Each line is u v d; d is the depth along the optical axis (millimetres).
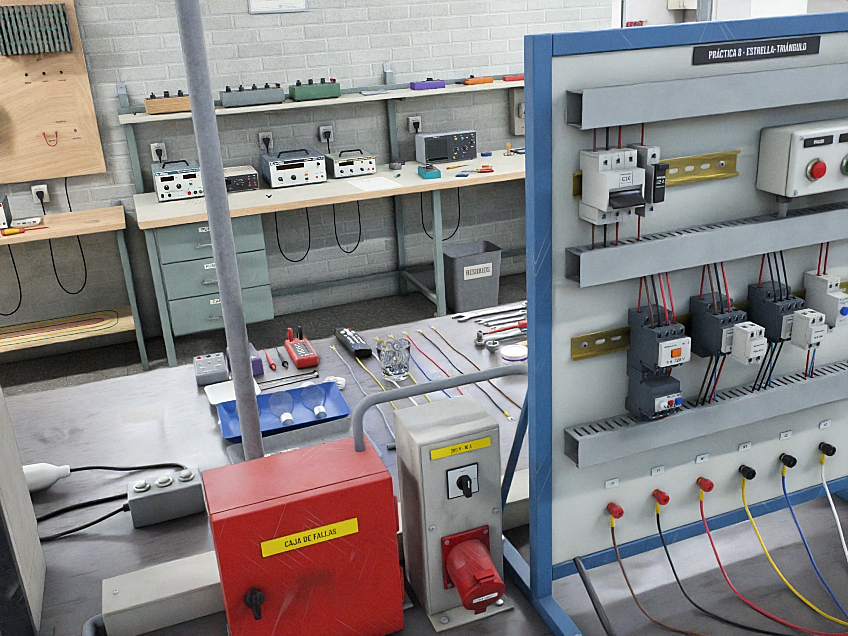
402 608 1173
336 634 1145
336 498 1074
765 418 1201
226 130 4486
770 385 1208
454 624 1194
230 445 1739
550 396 1092
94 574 1355
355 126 4735
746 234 1079
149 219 3785
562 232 1022
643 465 1198
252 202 4009
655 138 1028
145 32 4191
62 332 4169
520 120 5015
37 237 3852
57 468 1608
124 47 4179
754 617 1179
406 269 5098
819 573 1241
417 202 5023
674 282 1111
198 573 1255
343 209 4868
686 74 1014
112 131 4283
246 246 3999
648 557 1318
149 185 4433
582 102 932
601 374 1116
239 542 1043
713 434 1230
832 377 1225
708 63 1019
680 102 978
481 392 1910
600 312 1083
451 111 4916
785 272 1125
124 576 1258
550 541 1175
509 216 5283
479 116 4990
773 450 1289
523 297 4995
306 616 1117
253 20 4358
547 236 1012
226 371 2037
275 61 4463
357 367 2083
